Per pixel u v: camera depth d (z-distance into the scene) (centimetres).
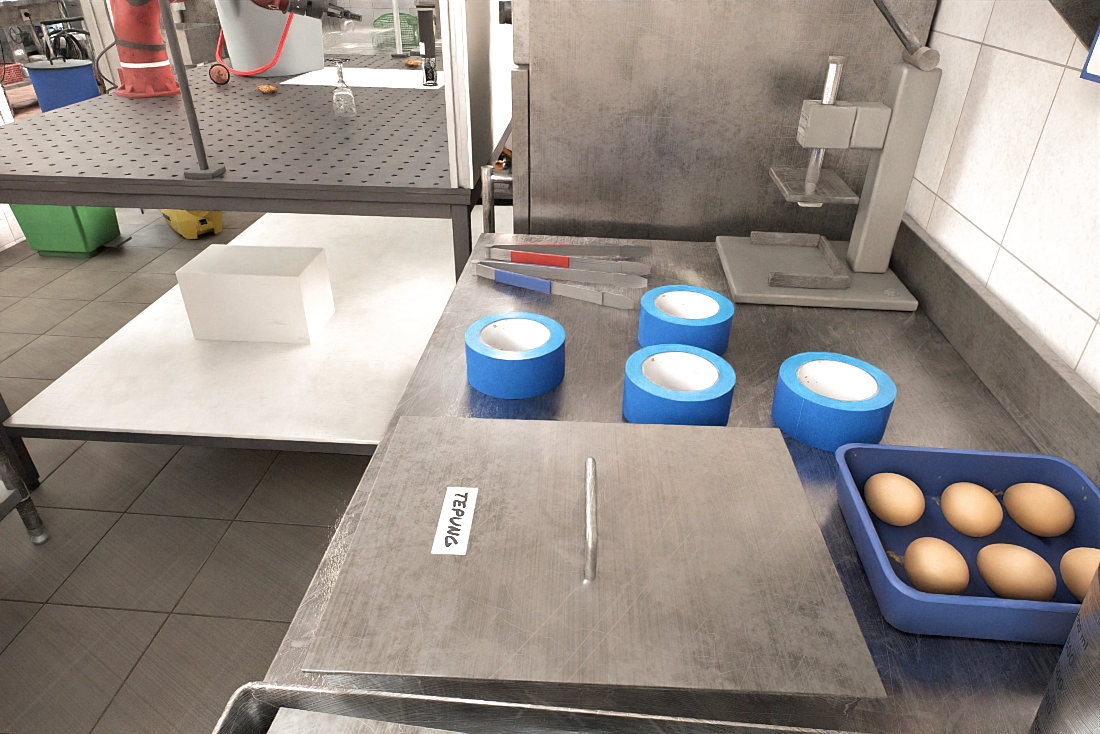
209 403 189.8
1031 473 61.9
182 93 137.4
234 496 191.9
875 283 100.9
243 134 177.3
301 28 254.3
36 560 171.2
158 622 156.2
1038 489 58.6
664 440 60.4
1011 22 84.4
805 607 45.3
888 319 94.6
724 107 111.7
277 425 181.7
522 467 57.0
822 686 40.5
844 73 107.8
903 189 97.1
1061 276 72.7
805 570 48.0
